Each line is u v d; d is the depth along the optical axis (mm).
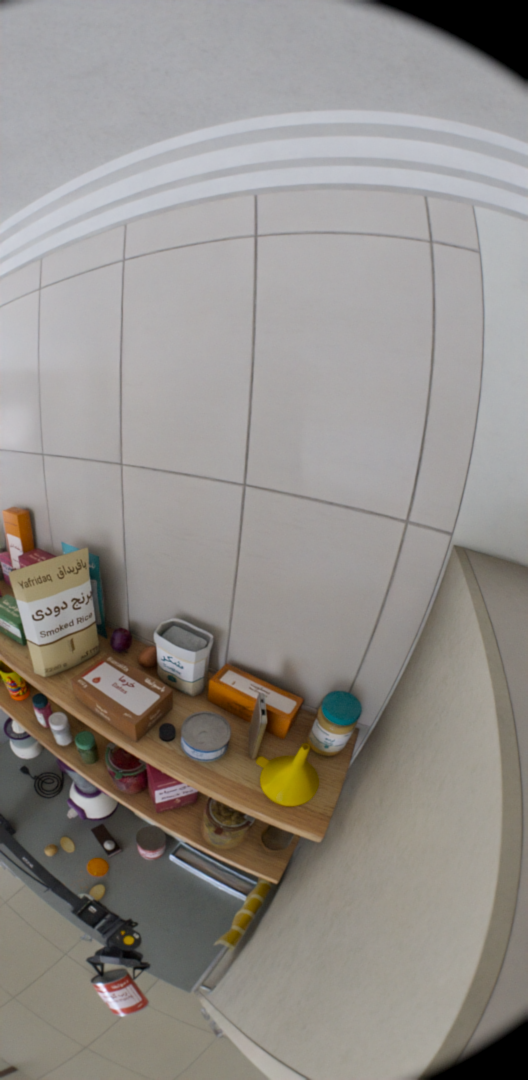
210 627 700
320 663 591
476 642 230
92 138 275
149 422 607
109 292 546
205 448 569
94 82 143
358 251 327
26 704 969
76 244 535
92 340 605
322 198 309
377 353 377
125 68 123
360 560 494
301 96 159
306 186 302
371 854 233
